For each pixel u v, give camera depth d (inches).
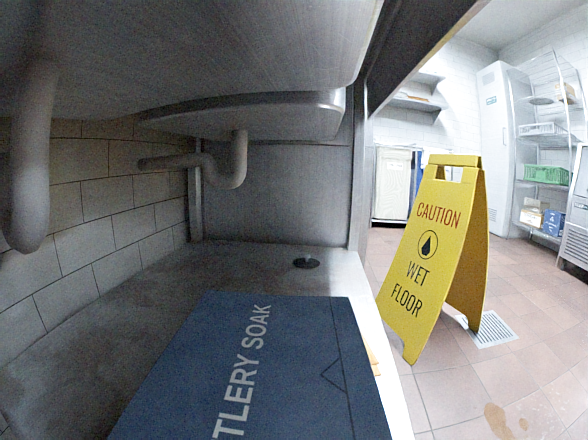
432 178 25.64
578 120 32.74
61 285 12.98
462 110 83.31
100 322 13.35
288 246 34.93
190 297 19.56
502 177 70.89
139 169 23.89
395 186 81.38
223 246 33.87
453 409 14.07
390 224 91.72
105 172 18.60
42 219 4.02
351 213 32.37
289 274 25.63
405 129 89.45
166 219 30.83
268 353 5.30
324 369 4.79
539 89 50.34
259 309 7.28
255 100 13.18
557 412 6.27
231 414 3.40
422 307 22.87
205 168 22.77
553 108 45.32
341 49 5.78
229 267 26.74
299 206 35.30
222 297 7.84
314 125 19.40
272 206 35.74
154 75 6.69
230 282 23.13
